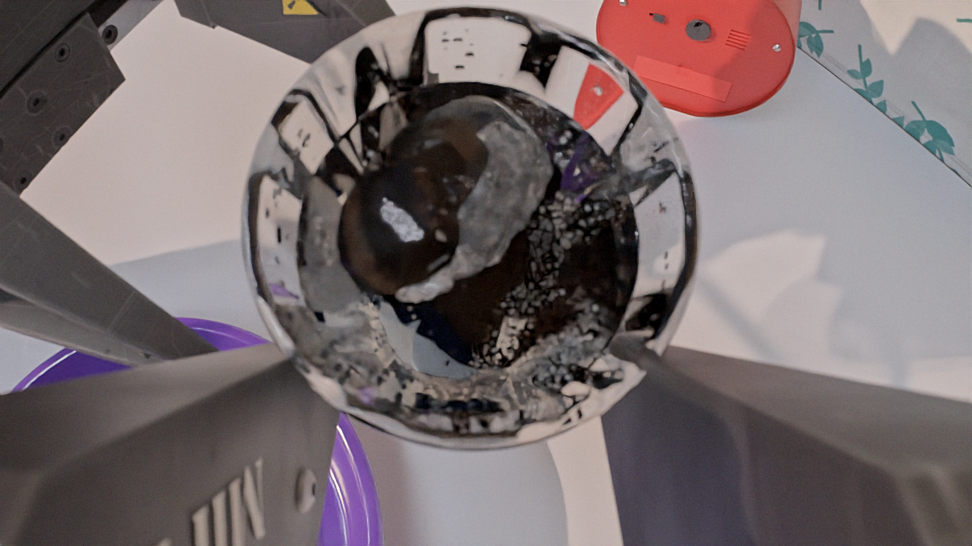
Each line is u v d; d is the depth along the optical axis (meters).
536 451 0.314
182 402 0.055
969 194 0.382
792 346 0.337
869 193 0.381
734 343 0.338
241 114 0.405
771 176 0.385
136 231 0.367
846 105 0.411
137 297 0.120
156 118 0.404
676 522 0.074
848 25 0.392
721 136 0.398
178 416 0.052
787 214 0.373
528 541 0.295
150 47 0.433
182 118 0.404
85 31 0.161
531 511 0.301
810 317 0.345
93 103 0.175
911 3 0.347
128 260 0.359
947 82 0.358
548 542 0.295
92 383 0.062
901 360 0.333
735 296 0.350
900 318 0.344
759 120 0.404
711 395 0.065
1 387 0.324
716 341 0.339
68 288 0.113
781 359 0.334
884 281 0.354
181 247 0.362
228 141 0.395
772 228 0.369
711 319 0.344
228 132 0.398
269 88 0.414
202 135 0.398
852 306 0.347
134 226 0.368
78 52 0.162
